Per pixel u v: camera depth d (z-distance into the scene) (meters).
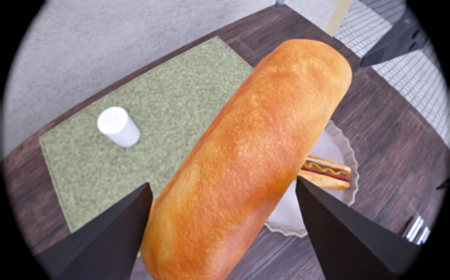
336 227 0.062
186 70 0.563
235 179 0.075
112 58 0.735
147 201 0.091
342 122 0.513
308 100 0.081
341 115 0.521
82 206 0.403
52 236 0.376
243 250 0.082
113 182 0.428
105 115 0.404
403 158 0.475
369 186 0.443
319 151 0.467
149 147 0.464
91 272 0.054
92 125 0.484
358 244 0.051
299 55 0.091
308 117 0.081
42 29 0.491
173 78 0.550
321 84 0.085
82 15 0.547
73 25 0.551
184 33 0.855
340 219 0.060
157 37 0.788
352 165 0.434
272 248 0.388
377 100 0.548
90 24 0.585
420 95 1.655
